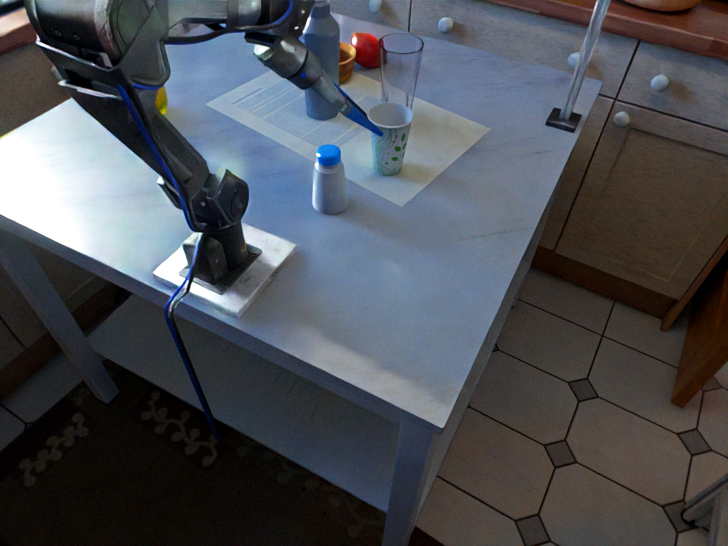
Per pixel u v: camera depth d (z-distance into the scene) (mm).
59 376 1581
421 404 668
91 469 1394
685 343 1696
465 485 1399
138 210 894
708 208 1422
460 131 1078
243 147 1021
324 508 1344
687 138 1331
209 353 1374
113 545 1274
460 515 1348
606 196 1551
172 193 684
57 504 1333
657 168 1423
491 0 1346
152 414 1501
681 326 1770
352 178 967
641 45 1254
